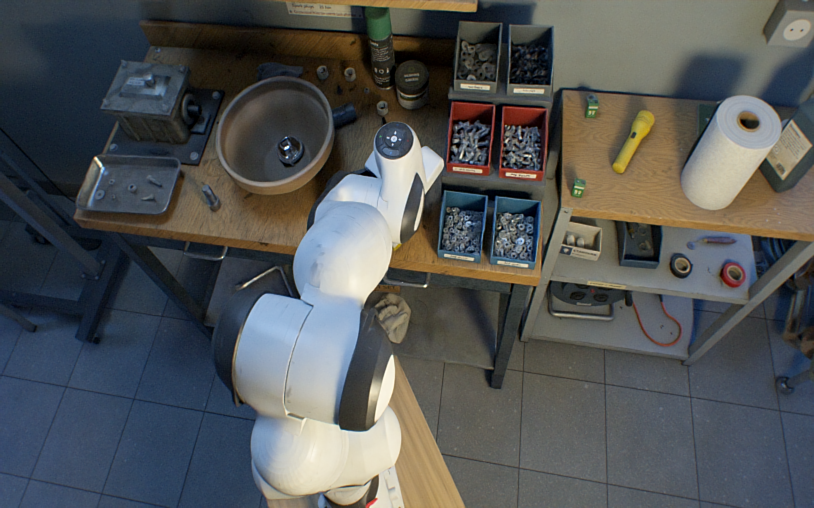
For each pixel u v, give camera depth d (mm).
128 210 1312
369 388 563
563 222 1351
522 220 1208
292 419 605
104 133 2035
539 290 1665
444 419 1921
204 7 1465
